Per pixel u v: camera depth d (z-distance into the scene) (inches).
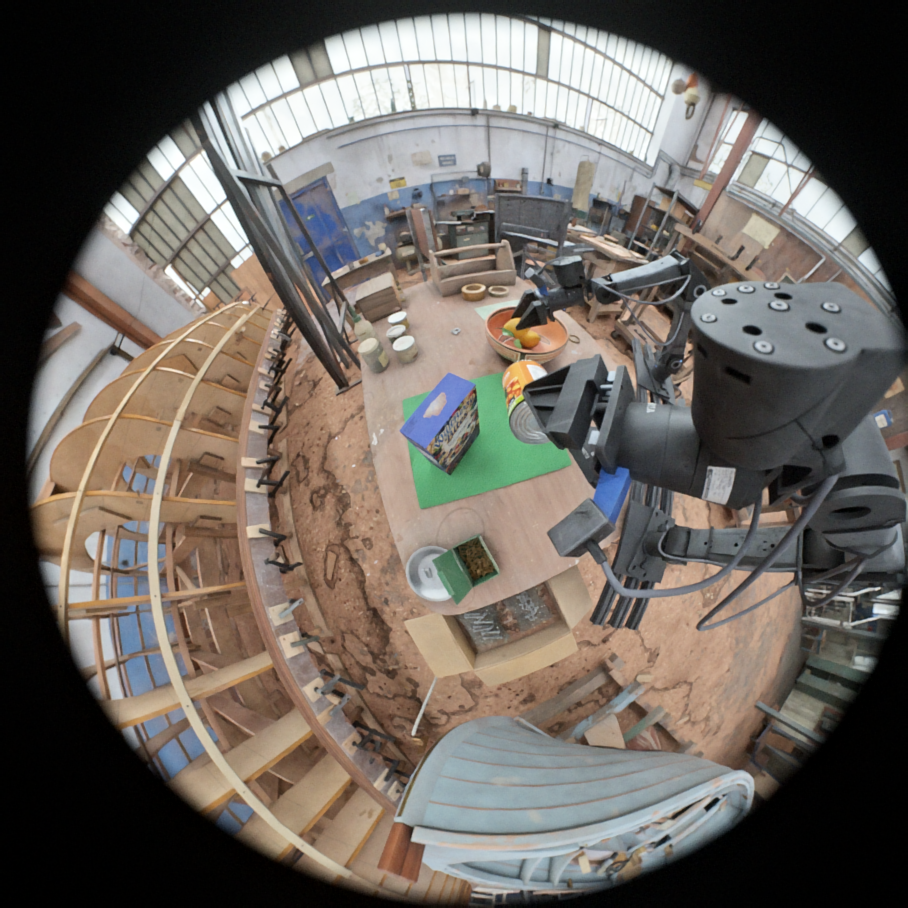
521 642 17.63
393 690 30.50
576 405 4.31
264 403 31.18
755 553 3.32
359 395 59.49
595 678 26.66
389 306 26.68
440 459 14.12
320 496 49.90
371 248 74.56
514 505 17.58
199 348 16.27
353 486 50.17
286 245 18.43
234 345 30.78
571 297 13.69
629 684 21.27
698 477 2.66
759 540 3.34
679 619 29.92
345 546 45.08
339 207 39.35
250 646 29.04
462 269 30.63
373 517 47.31
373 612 39.24
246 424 27.67
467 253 89.90
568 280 12.13
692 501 41.34
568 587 18.29
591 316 62.05
